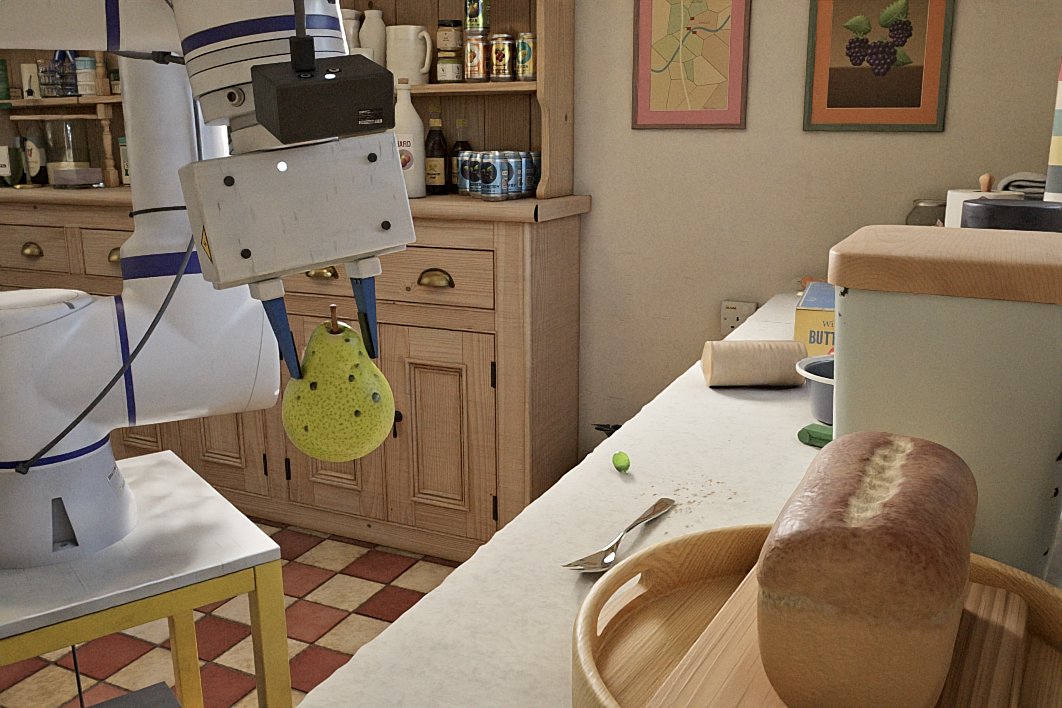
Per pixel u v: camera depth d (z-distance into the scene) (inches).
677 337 94.03
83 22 23.59
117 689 73.11
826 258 86.11
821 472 20.90
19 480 38.79
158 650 78.84
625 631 24.30
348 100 19.12
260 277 22.60
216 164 21.23
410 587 90.22
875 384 26.69
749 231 88.63
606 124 92.40
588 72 92.03
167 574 38.45
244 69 20.67
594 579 27.98
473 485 92.64
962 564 17.62
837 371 27.57
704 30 86.17
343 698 22.01
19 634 34.93
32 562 38.90
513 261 85.37
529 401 87.71
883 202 82.92
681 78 88.07
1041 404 24.76
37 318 37.88
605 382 98.54
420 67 94.67
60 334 38.71
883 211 83.09
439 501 94.84
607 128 92.45
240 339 41.99
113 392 39.84
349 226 23.00
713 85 86.94
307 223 22.45
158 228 41.25
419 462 95.05
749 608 23.13
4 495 38.78
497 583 27.75
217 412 43.37
